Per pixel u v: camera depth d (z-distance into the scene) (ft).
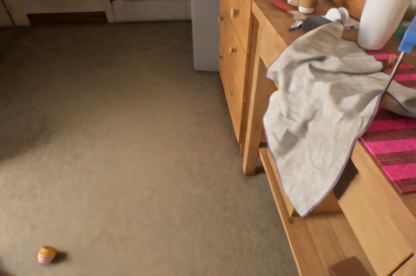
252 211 4.216
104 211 4.206
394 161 1.200
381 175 1.166
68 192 4.467
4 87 6.824
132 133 5.554
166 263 3.625
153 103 6.339
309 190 1.861
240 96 4.376
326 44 1.954
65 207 4.257
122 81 7.062
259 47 3.199
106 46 8.641
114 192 4.470
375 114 1.321
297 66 1.890
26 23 9.874
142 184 4.593
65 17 9.879
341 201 1.655
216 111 6.122
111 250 3.753
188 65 7.729
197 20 6.511
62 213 4.178
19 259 3.659
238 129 4.773
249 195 4.437
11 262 3.630
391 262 1.261
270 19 2.567
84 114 6.016
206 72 7.437
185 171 4.809
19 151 5.161
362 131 1.320
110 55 8.171
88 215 4.154
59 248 3.772
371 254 1.404
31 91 6.693
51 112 6.066
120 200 4.356
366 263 2.988
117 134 5.529
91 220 4.091
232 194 4.450
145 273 3.530
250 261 3.649
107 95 6.577
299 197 1.987
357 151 1.323
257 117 3.876
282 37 2.251
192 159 5.025
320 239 3.191
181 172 4.792
